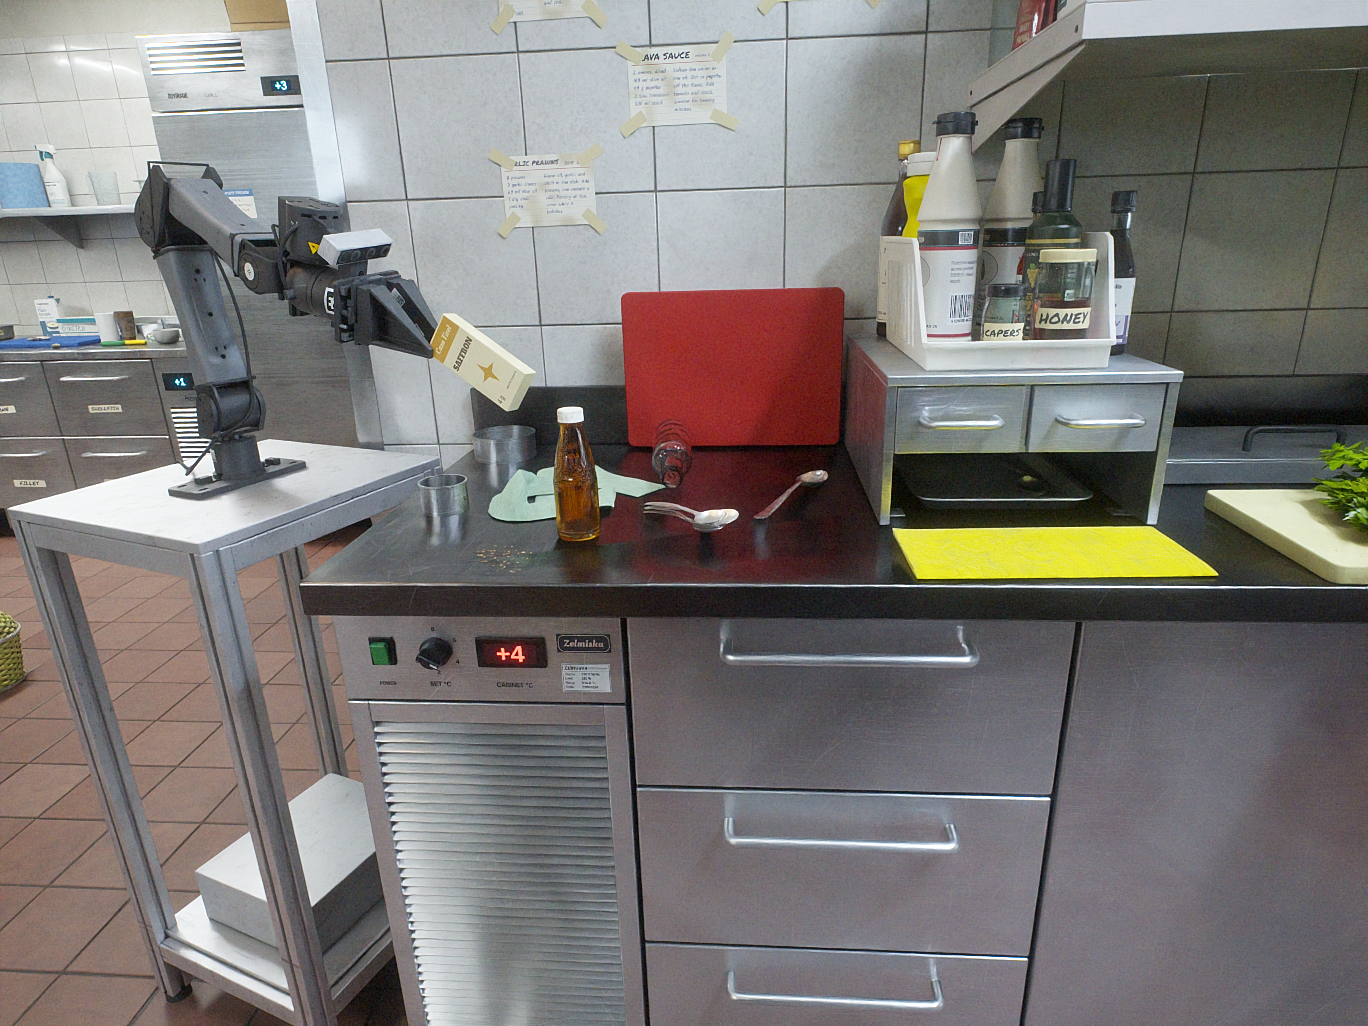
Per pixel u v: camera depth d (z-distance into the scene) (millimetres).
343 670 958
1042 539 916
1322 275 1262
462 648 936
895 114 1235
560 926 1064
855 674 908
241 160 3099
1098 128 1220
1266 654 864
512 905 1060
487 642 925
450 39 1247
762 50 1221
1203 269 1272
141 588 3248
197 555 1008
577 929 1071
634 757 969
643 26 1222
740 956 1054
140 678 2563
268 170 3103
